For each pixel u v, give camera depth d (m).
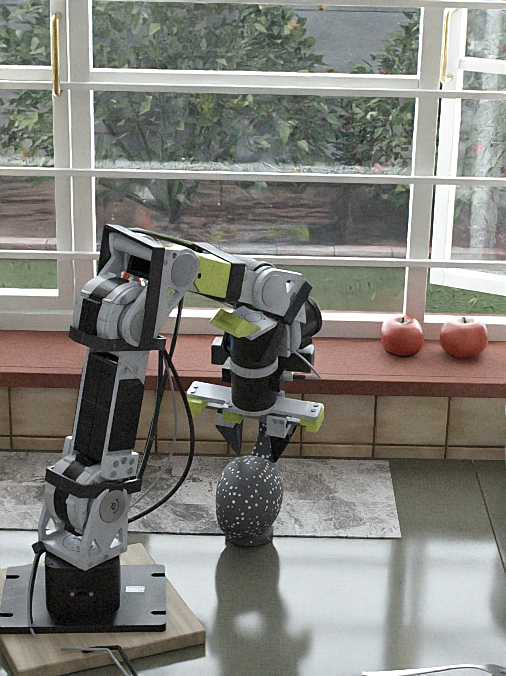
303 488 1.906
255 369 1.691
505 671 1.518
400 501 1.882
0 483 1.901
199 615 1.616
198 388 1.764
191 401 1.749
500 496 1.900
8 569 1.648
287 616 1.617
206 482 1.917
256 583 1.683
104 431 1.528
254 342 1.669
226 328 1.644
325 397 1.974
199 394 1.753
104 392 1.527
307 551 1.755
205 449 2.004
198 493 1.887
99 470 1.533
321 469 1.960
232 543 1.770
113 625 1.544
